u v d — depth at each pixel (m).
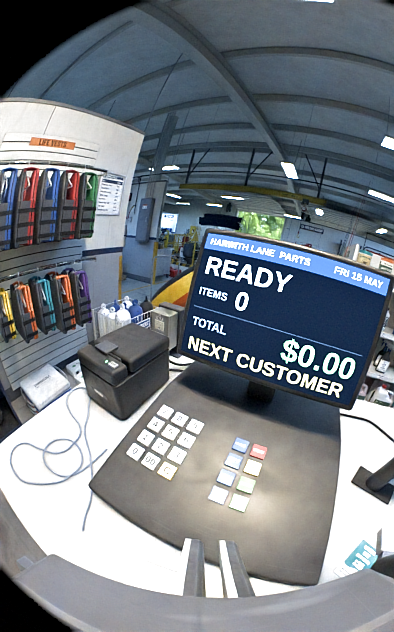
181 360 0.639
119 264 1.951
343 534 0.247
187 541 0.066
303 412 0.438
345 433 0.493
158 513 0.213
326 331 0.339
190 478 0.275
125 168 1.443
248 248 0.348
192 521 0.217
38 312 0.904
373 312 0.320
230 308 0.366
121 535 0.173
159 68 1.269
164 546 0.185
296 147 5.013
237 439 0.348
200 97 2.511
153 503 0.224
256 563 0.177
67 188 0.778
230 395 0.442
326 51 0.915
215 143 5.451
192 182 10.471
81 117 0.644
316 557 0.188
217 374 0.499
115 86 1.362
